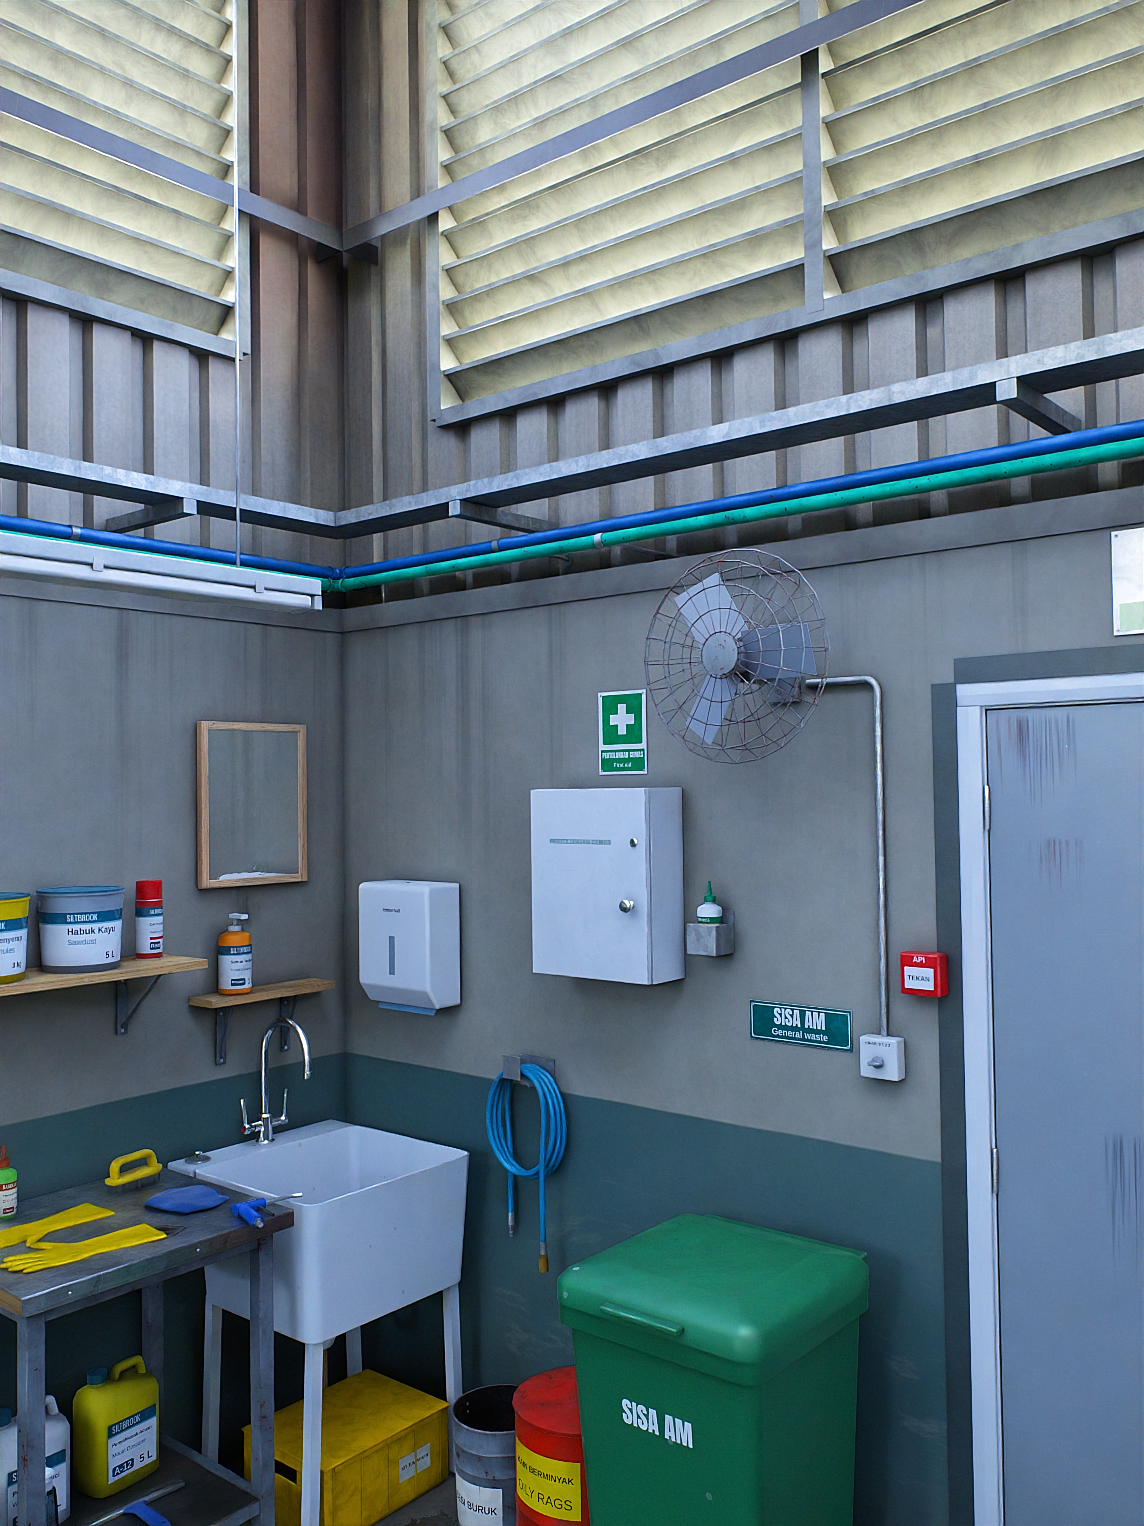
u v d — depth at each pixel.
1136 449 2.299
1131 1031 2.415
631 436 3.493
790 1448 2.360
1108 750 2.449
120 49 3.639
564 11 3.685
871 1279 2.735
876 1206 2.729
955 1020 2.619
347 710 3.863
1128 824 2.424
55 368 3.457
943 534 2.646
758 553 2.933
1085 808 2.475
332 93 4.243
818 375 3.124
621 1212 3.170
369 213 4.203
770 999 2.903
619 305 3.571
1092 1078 2.460
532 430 3.728
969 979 2.604
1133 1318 2.407
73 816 3.195
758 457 3.232
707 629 2.702
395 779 3.722
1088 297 2.727
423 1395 3.413
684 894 3.060
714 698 2.747
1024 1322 2.539
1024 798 2.552
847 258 3.083
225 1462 3.476
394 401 4.114
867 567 2.761
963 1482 2.596
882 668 2.736
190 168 3.654
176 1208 2.946
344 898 3.861
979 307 2.865
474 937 3.508
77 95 3.504
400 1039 3.694
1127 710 2.427
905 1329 2.684
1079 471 2.719
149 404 3.690
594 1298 2.454
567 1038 3.289
